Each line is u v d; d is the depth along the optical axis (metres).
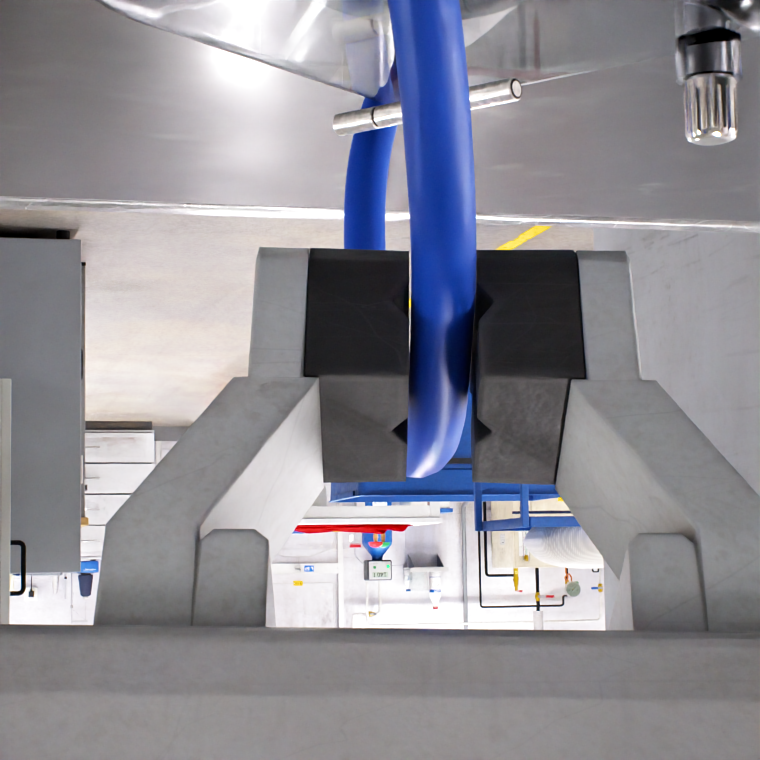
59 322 5.144
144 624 0.143
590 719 0.130
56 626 0.136
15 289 5.125
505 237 5.427
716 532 0.148
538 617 12.279
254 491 0.157
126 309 6.762
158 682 0.132
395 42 0.151
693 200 0.551
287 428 0.158
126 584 0.145
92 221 5.078
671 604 0.144
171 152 0.478
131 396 10.033
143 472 11.575
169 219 5.068
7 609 4.075
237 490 0.153
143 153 0.478
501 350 0.162
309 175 0.508
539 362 0.161
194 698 0.131
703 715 0.130
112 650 0.134
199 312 6.870
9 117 0.438
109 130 0.453
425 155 0.154
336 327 0.163
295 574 12.192
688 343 2.531
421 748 0.128
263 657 0.133
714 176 0.518
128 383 9.354
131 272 5.941
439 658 0.133
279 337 0.163
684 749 0.128
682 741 0.129
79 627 0.136
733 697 0.131
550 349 0.162
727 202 0.555
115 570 0.146
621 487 0.159
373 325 0.164
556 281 0.167
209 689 0.131
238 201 0.542
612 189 0.533
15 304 5.120
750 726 0.129
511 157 0.490
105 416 11.256
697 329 2.502
